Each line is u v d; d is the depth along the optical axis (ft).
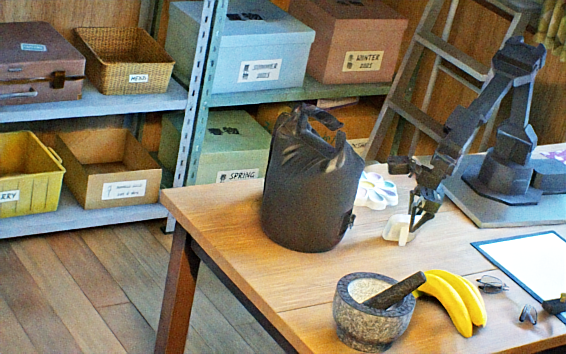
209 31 11.450
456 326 7.185
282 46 12.125
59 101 10.980
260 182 8.691
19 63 10.533
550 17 11.383
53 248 11.662
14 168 12.222
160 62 11.790
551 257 8.487
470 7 12.527
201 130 11.926
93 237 12.013
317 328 7.056
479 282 7.965
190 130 11.847
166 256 11.966
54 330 10.408
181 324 8.690
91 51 11.357
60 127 12.563
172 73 12.215
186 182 12.169
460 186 9.212
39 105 10.831
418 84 13.403
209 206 8.193
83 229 12.118
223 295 11.511
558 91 11.562
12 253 11.421
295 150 7.784
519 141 9.114
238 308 11.352
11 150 12.100
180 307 8.596
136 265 11.690
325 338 6.974
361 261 7.911
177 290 8.493
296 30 12.181
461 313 7.159
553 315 7.749
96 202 11.859
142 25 12.453
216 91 11.907
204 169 12.414
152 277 11.549
